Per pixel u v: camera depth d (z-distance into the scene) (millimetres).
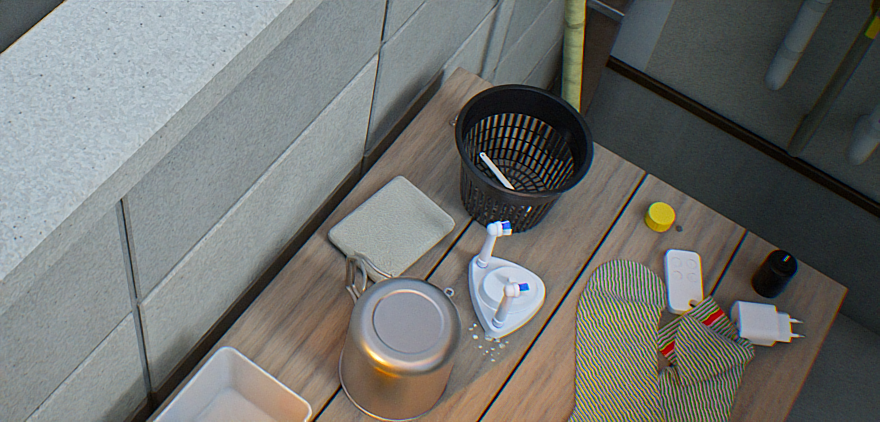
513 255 1211
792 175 1897
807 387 1922
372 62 1169
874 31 1442
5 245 744
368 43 1129
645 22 1927
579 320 1155
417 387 1032
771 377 1103
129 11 878
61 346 896
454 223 1225
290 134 1077
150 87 828
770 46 1771
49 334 866
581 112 2075
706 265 1193
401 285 1064
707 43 1860
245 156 1011
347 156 1265
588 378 1111
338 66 1090
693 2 1827
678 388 1099
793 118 1827
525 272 1171
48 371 900
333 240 1215
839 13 1639
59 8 882
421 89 1380
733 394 1091
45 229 755
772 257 1140
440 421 1091
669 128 2037
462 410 1098
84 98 823
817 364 1950
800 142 1682
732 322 1142
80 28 868
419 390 1039
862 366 1941
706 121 1963
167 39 858
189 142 896
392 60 1222
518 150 1278
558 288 1183
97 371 986
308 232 1297
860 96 1703
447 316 1041
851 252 1906
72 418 996
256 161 1040
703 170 2043
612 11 1844
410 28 1217
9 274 739
